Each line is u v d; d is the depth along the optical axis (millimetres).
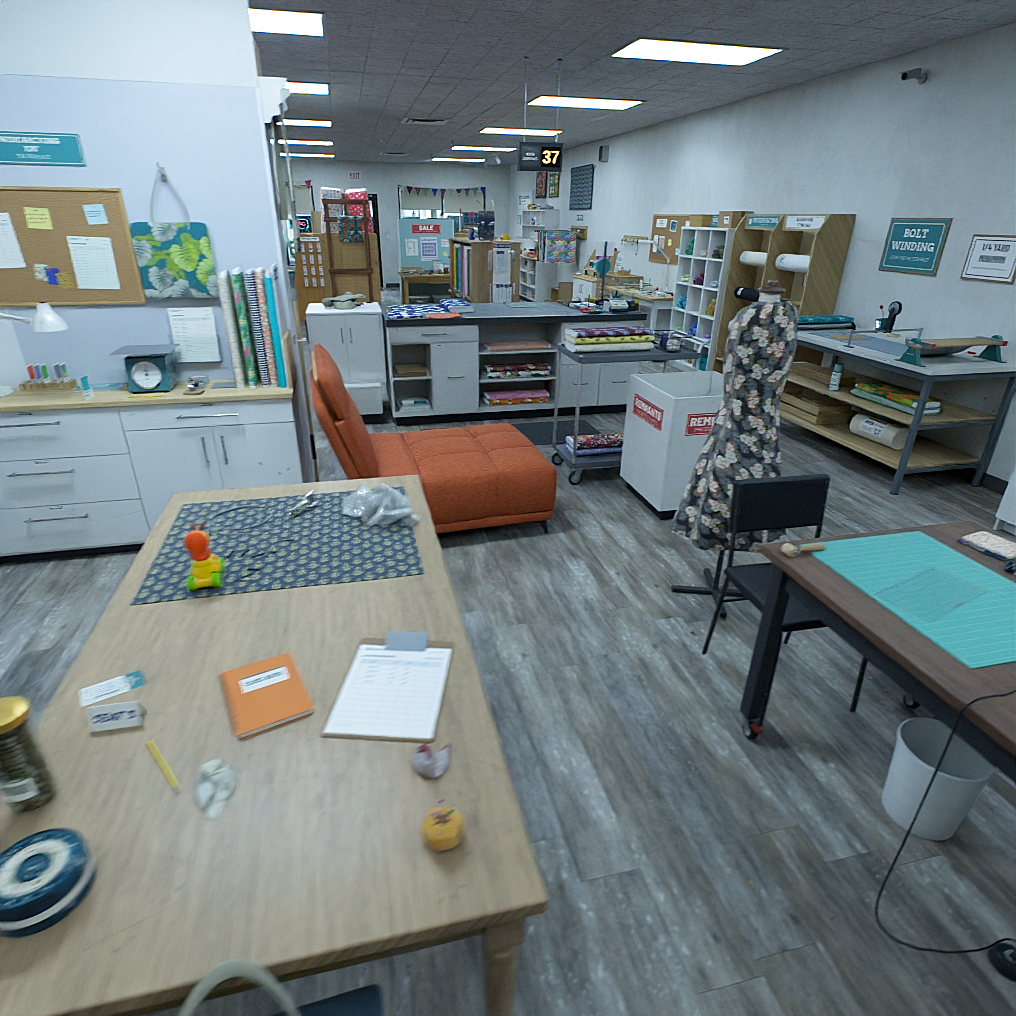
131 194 3004
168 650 1461
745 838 1876
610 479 4434
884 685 2500
